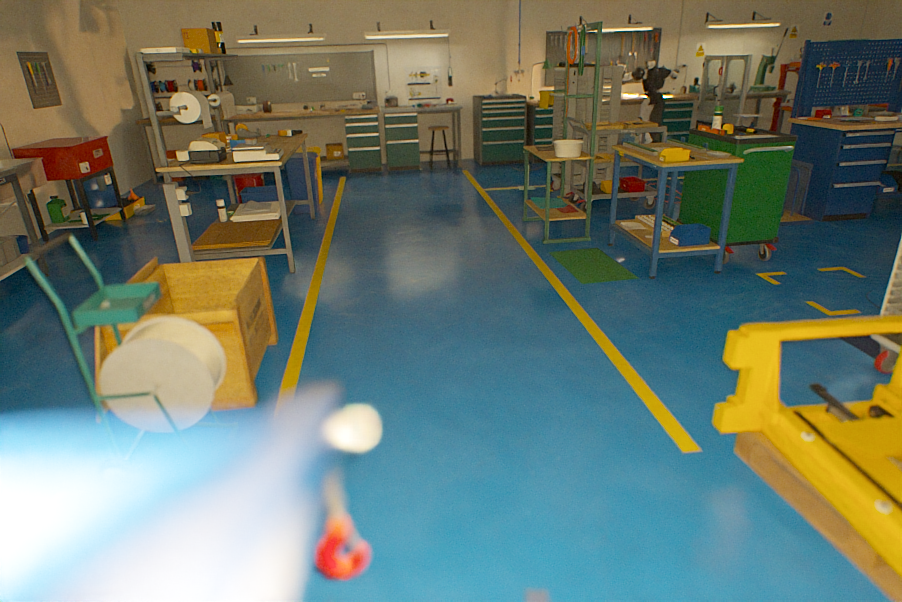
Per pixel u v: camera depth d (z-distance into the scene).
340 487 2.283
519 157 8.895
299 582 1.873
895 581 1.776
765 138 4.101
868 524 1.722
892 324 2.161
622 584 1.826
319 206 6.654
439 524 2.086
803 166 5.440
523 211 6.195
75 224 5.666
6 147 5.412
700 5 9.026
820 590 1.783
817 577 1.827
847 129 5.074
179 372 2.267
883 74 5.652
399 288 4.238
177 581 0.279
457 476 2.321
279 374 3.126
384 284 4.323
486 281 4.312
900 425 2.119
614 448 2.452
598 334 3.444
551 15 8.803
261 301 3.236
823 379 2.902
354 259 4.888
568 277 4.334
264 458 0.485
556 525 2.063
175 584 0.277
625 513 2.106
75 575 1.782
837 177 5.287
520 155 8.885
